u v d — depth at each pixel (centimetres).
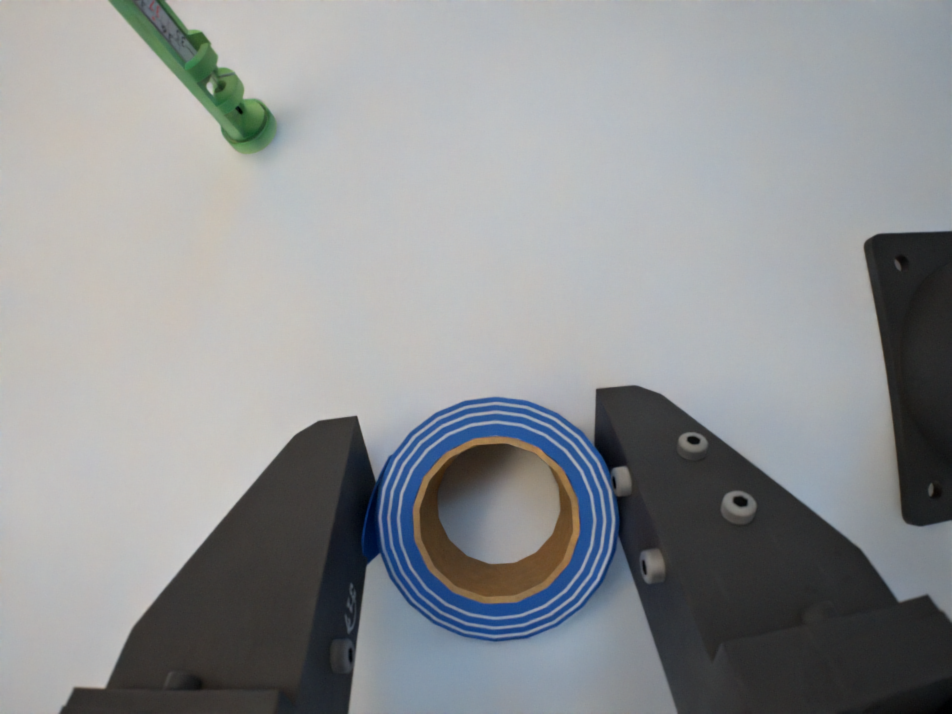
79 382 15.8
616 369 14.7
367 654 14.1
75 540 15.1
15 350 16.2
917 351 13.0
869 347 14.3
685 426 11.2
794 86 15.6
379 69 16.6
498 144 15.9
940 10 15.7
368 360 15.2
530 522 14.3
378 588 14.3
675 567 8.2
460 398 14.9
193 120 16.8
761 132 15.4
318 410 15.1
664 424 11.4
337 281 15.6
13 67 18.1
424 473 11.7
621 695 13.4
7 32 18.4
